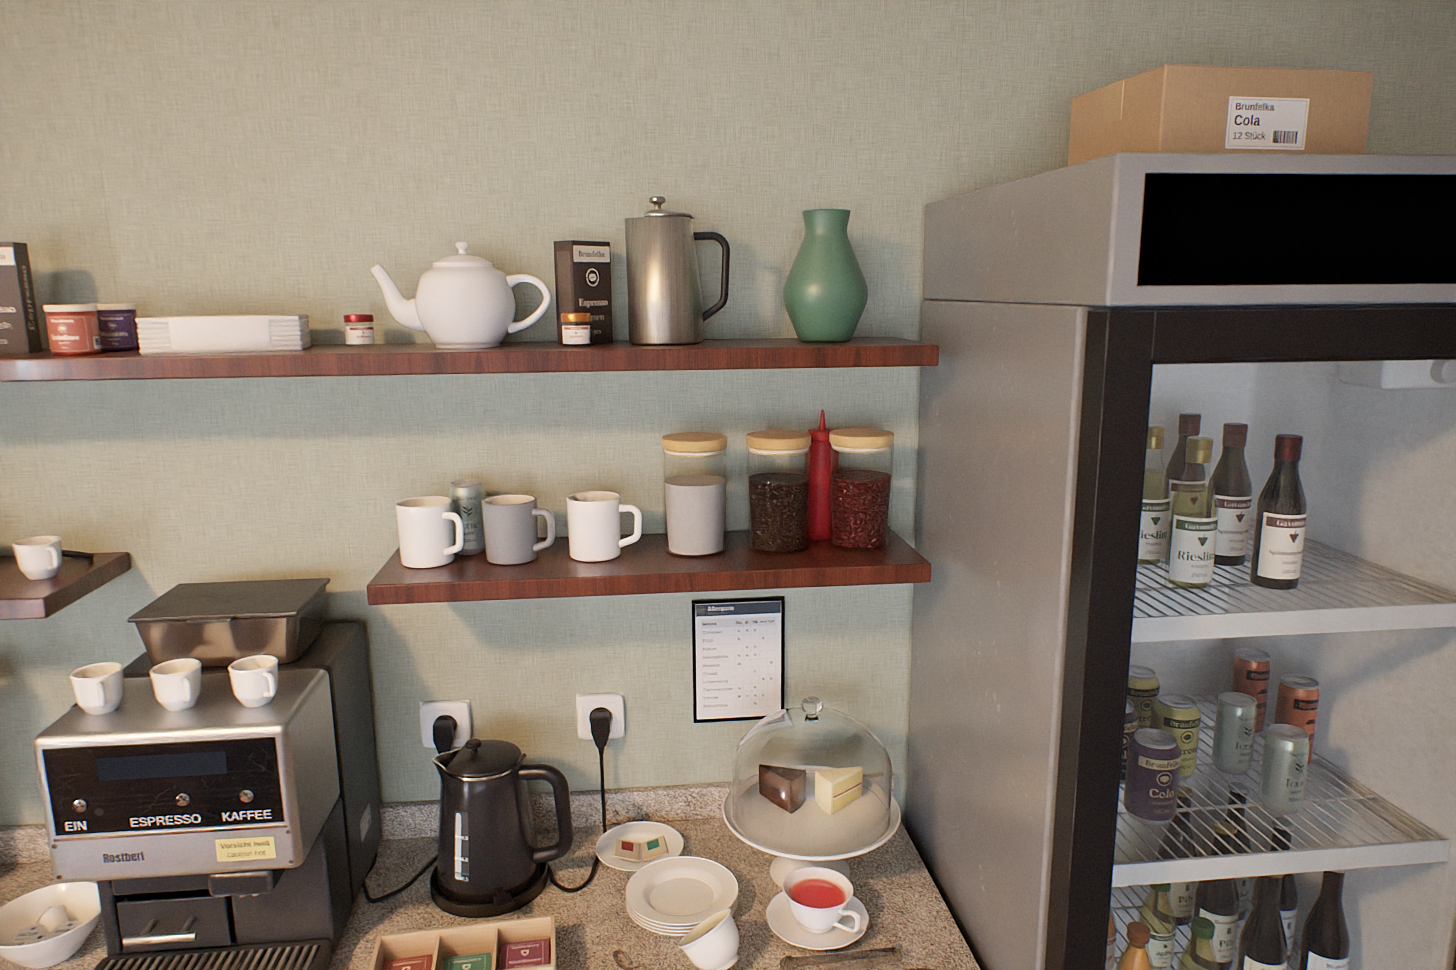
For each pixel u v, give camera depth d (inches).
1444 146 65.28
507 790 58.05
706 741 67.97
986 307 51.66
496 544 56.98
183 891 56.12
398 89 57.60
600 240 60.55
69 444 59.52
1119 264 38.71
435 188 58.91
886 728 69.28
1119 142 49.73
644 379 62.55
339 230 58.79
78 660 62.15
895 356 54.35
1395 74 63.95
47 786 46.76
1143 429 40.04
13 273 52.34
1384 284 40.10
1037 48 61.13
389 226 59.05
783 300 58.01
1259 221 38.97
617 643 65.85
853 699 68.56
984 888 54.48
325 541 62.37
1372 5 62.89
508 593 54.61
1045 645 45.63
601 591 55.18
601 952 54.69
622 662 66.16
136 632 62.20
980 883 55.09
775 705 67.62
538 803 66.70
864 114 60.78
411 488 62.30
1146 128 47.47
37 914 56.23
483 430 62.07
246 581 59.41
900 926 56.70
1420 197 39.50
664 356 52.96
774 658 66.92
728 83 59.55
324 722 53.32
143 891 52.03
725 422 63.67
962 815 57.75
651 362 52.94
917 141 61.46
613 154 59.64
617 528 58.20
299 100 57.14
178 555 61.54
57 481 59.87
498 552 57.05
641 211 60.48
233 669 49.51
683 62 59.03
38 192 56.59
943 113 61.29
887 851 64.24
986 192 51.18
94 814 47.23
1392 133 64.72
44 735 46.56
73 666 62.19
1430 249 39.99
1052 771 45.62
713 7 58.60
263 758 47.59
